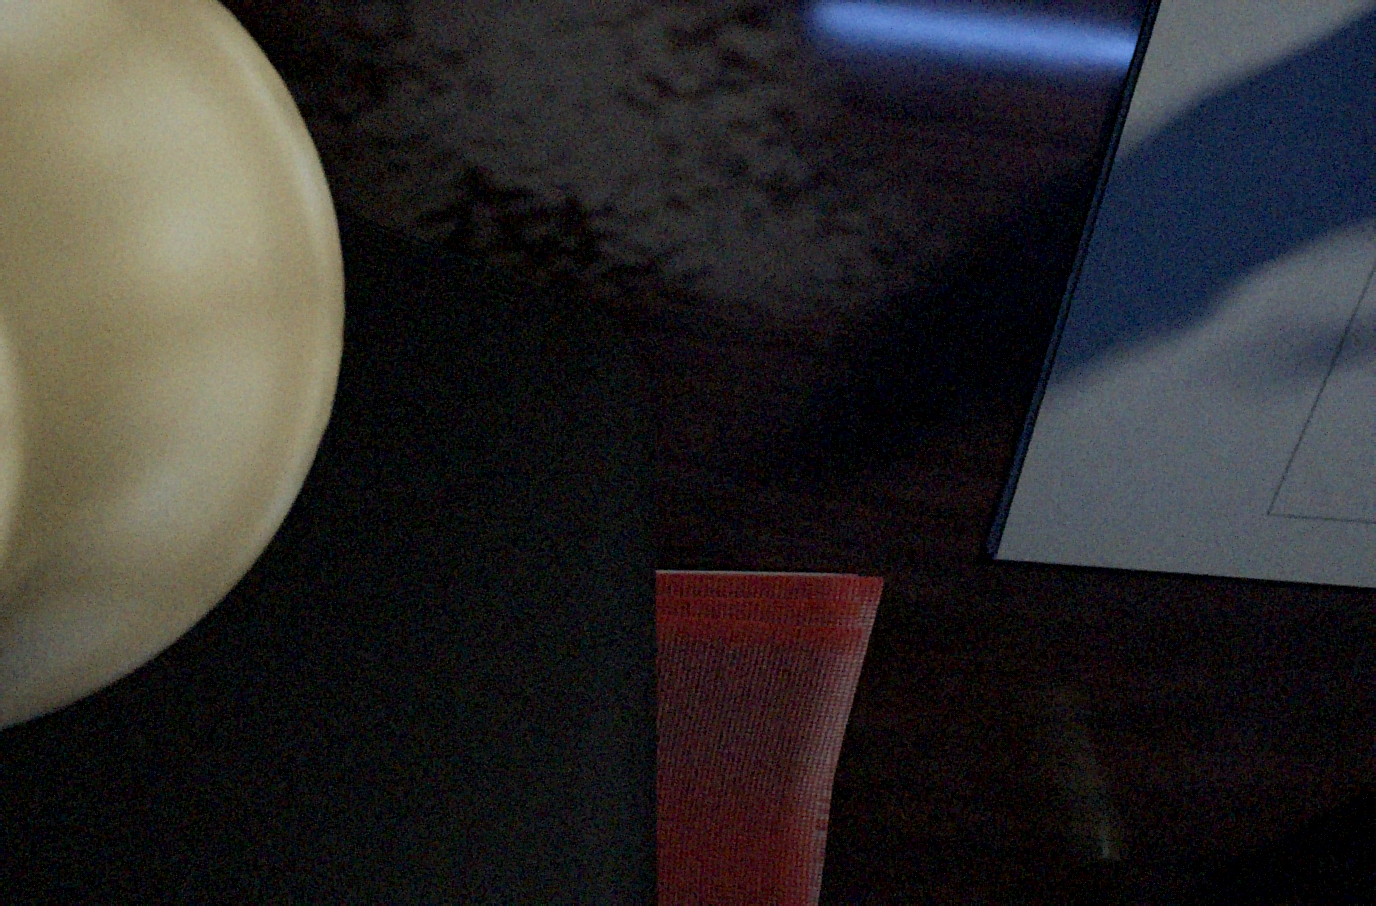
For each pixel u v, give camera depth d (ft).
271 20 0.838
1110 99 0.829
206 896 0.489
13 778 0.500
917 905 1.269
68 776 0.508
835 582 1.043
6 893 0.465
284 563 0.632
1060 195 0.866
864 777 1.178
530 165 0.878
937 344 0.933
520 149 0.872
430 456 0.730
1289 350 0.910
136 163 0.335
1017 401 0.954
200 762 0.532
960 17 0.807
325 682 0.585
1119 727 1.123
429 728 0.585
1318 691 1.085
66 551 0.303
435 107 0.862
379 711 0.582
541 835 0.563
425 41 0.839
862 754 1.162
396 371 0.781
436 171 0.887
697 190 0.881
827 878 1.257
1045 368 0.934
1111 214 0.865
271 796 0.531
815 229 0.891
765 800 1.159
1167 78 0.813
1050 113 0.836
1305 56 0.800
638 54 0.832
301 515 0.661
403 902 0.515
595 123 0.859
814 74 0.833
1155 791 1.162
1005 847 1.216
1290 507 0.981
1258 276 0.882
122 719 0.535
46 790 0.501
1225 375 0.924
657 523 1.037
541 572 0.691
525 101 0.854
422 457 0.727
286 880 0.505
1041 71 0.822
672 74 0.837
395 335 0.809
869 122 0.848
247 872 0.502
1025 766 1.156
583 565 0.707
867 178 0.869
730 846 1.169
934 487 1.000
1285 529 0.992
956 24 0.810
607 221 0.898
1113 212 0.864
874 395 0.959
